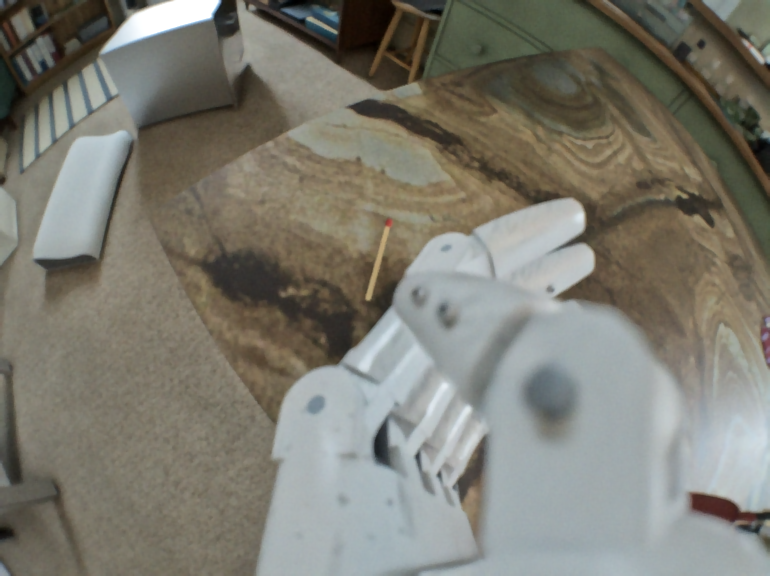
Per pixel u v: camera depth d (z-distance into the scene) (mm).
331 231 163
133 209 884
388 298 156
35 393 574
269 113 1137
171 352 761
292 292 148
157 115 1000
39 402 570
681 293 207
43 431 540
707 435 161
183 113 1048
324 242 160
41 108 957
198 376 756
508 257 71
